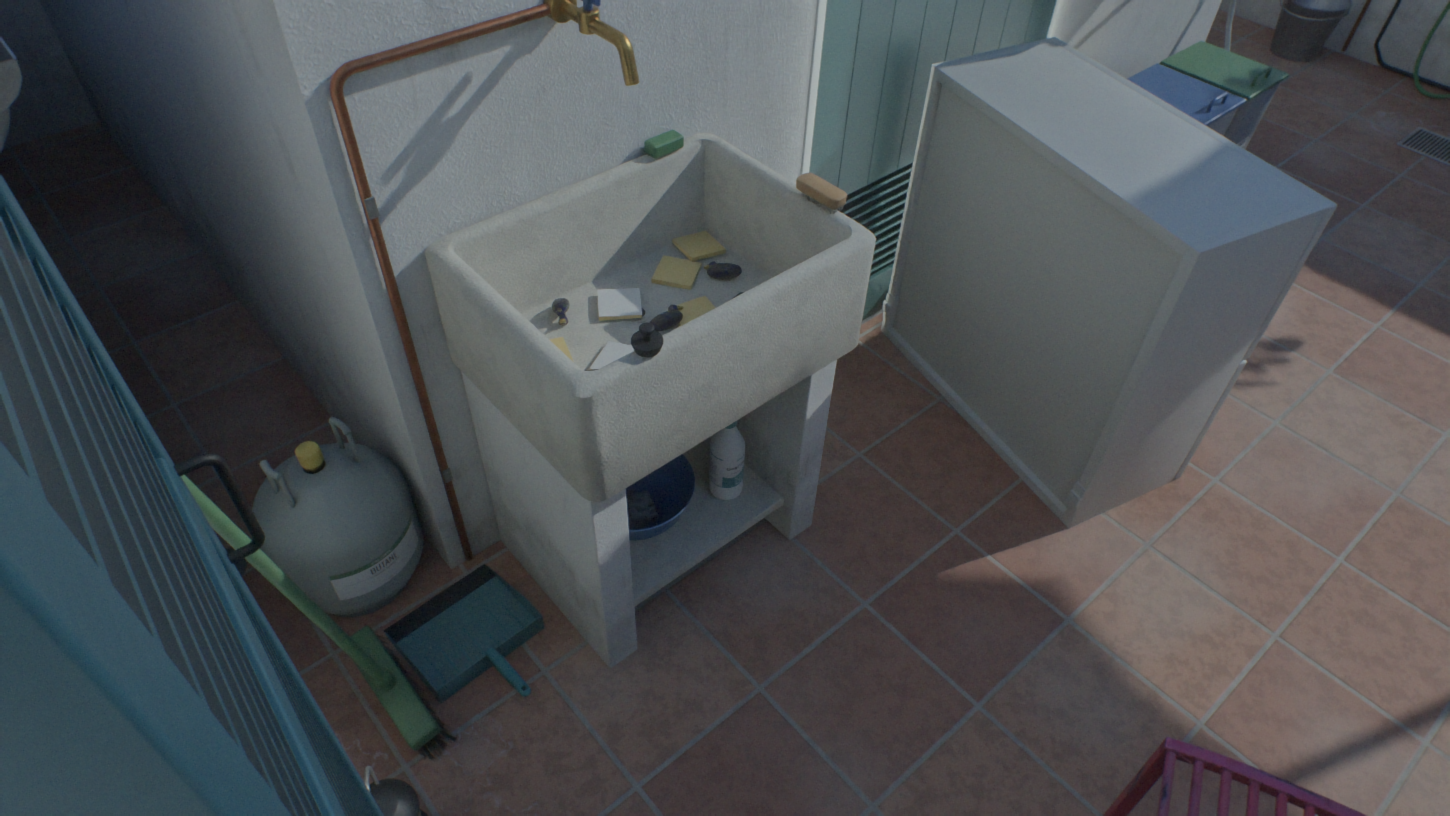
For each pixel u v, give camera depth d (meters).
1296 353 2.566
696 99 1.706
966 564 2.048
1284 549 2.098
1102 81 2.006
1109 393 1.897
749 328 1.422
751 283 1.742
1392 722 1.814
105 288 2.631
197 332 2.512
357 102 1.287
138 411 0.683
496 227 1.522
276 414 2.309
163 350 2.459
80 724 0.177
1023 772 1.726
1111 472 2.024
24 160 3.078
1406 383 2.492
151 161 2.689
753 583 1.999
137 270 2.691
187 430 2.264
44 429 0.281
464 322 1.476
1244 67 2.762
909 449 2.281
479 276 1.437
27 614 0.156
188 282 2.658
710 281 1.743
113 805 0.195
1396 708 1.835
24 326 0.368
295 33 1.183
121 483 0.406
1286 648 1.922
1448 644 1.938
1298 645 1.928
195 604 0.448
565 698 1.805
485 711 1.782
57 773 0.181
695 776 1.705
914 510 2.149
